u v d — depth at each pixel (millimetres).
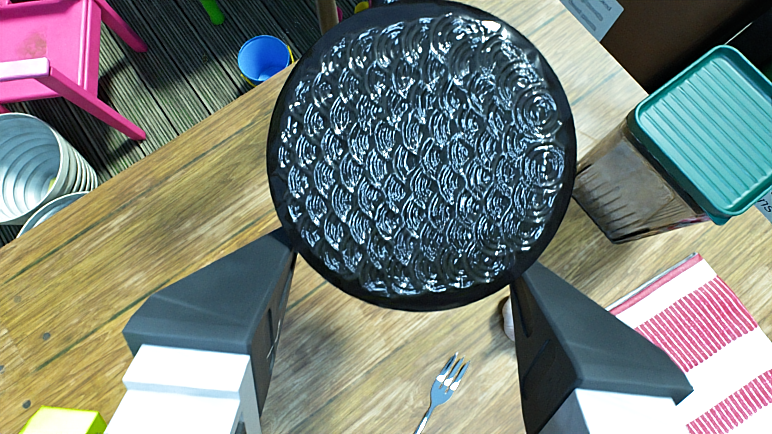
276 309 111
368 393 382
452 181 113
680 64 974
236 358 87
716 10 600
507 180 113
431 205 114
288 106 114
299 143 114
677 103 297
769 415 369
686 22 637
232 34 1456
